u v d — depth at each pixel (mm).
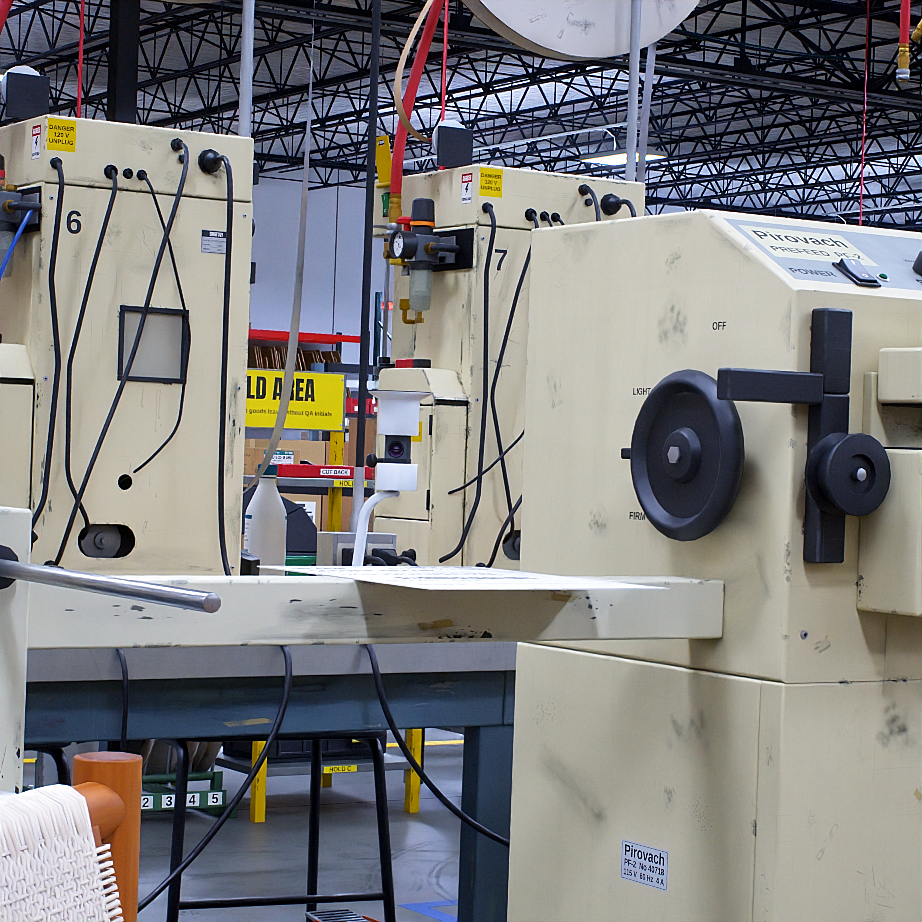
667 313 2051
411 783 6275
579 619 1891
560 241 2196
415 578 1807
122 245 3125
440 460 3407
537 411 2221
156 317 3158
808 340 1911
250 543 3684
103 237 3079
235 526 3225
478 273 3431
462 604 1830
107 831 1234
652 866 2046
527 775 2218
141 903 2470
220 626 1717
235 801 2526
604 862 2108
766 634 1924
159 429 3160
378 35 3182
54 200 3072
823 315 1898
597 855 2118
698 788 1995
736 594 1959
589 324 2152
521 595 1860
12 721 1621
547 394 2208
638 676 2073
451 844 5795
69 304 3086
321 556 3167
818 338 1902
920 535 1882
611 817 2101
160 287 3156
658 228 2066
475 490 3436
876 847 1963
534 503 2221
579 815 2144
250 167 3226
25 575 1540
